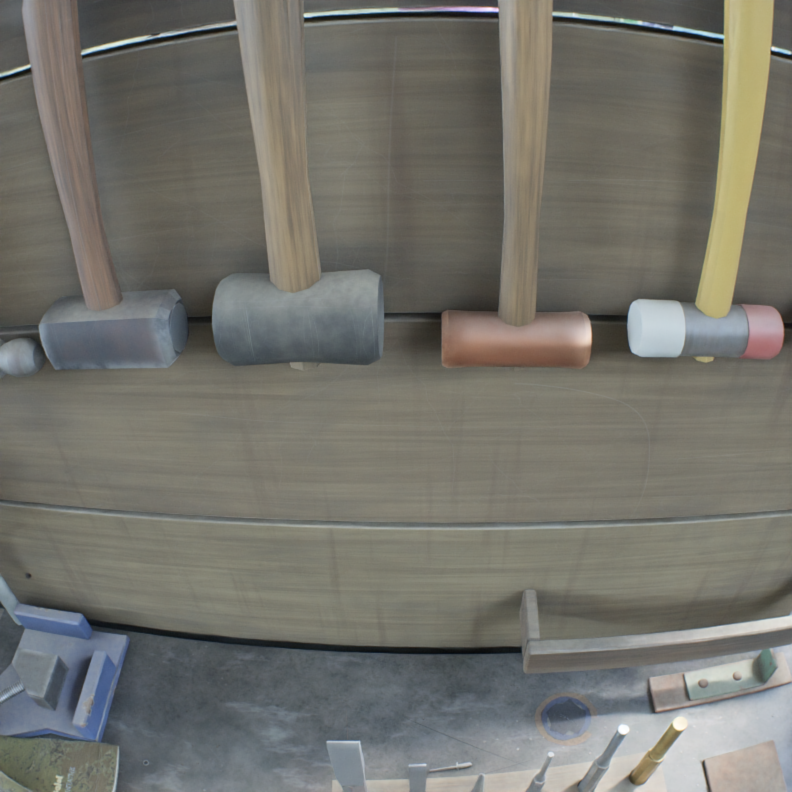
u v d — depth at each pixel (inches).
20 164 15.38
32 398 20.35
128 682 25.93
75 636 27.05
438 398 19.35
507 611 25.42
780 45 12.20
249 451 21.03
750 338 15.64
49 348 16.87
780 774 19.81
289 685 26.11
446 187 15.56
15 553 25.92
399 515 22.35
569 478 20.94
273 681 26.27
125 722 24.26
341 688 25.97
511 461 20.63
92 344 16.72
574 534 22.53
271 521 23.19
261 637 27.68
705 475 20.60
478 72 13.77
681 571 23.67
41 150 15.16
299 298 15.49
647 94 13.63
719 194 14.01
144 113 14.62
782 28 11.91
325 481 21.60
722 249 14.66
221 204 16.10
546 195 15.48
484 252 16.53
